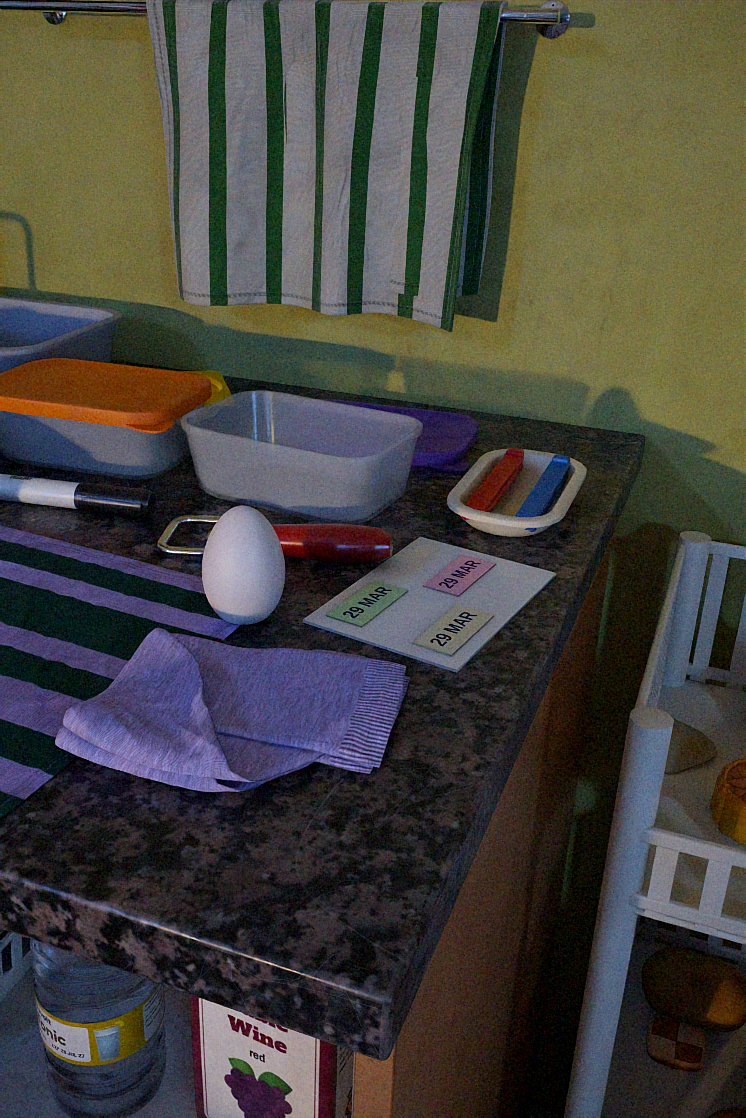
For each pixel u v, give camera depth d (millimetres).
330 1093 571
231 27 792
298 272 862
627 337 836
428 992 472
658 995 902
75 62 913
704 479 858
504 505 699
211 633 537
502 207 832
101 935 371
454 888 402
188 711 447
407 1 798
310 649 527
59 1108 657
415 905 369
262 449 795
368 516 685
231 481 733
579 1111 711
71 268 994
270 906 366
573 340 852
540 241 832
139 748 421
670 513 879
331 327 923
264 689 476
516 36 781
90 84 916
